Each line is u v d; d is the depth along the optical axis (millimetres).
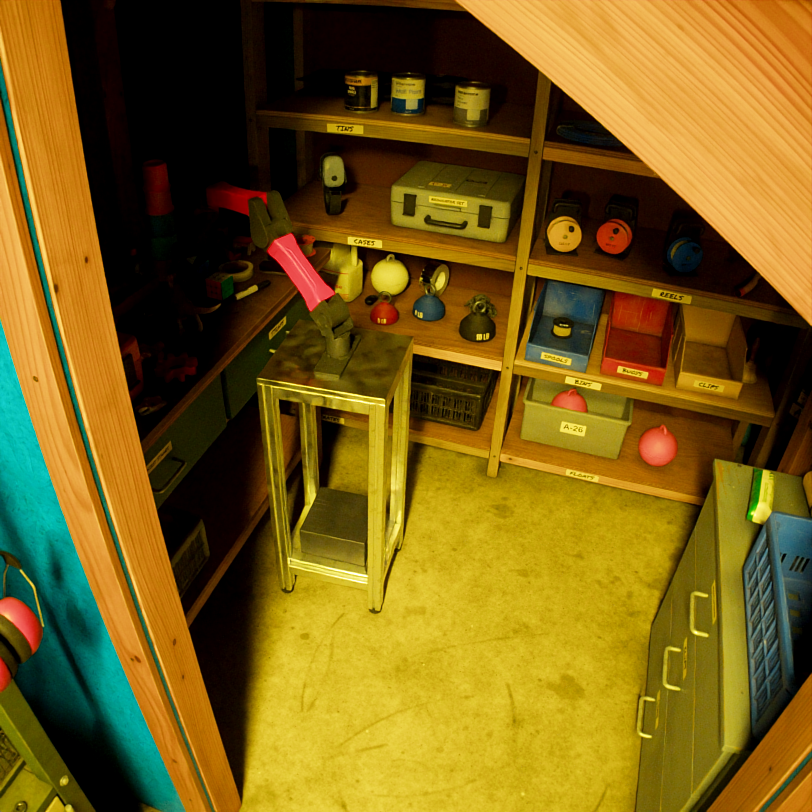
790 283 596
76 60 1682
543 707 1885
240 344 1757
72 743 1513
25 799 1029
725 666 1166
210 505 2196
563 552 2373
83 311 774
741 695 1117
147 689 1128
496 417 2523
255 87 2129
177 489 2249
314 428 2164
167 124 2235
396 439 2078
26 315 711
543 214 2441
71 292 747
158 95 2148
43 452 838
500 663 2005
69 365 773
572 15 536
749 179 561
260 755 1739
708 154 561
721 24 504
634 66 543
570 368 2327
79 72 1699
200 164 2486
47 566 1040
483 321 2441
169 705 1167
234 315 1849
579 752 1771
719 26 505
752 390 2271
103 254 2081
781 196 559
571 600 2202
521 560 2340
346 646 2040
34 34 603
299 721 1829
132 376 1470
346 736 1799
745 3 490
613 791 1677
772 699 1009
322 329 1748
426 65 2363
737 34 504
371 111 2137
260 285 1963
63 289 733
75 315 762
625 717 1856
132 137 2079
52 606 1115
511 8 548
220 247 2186
